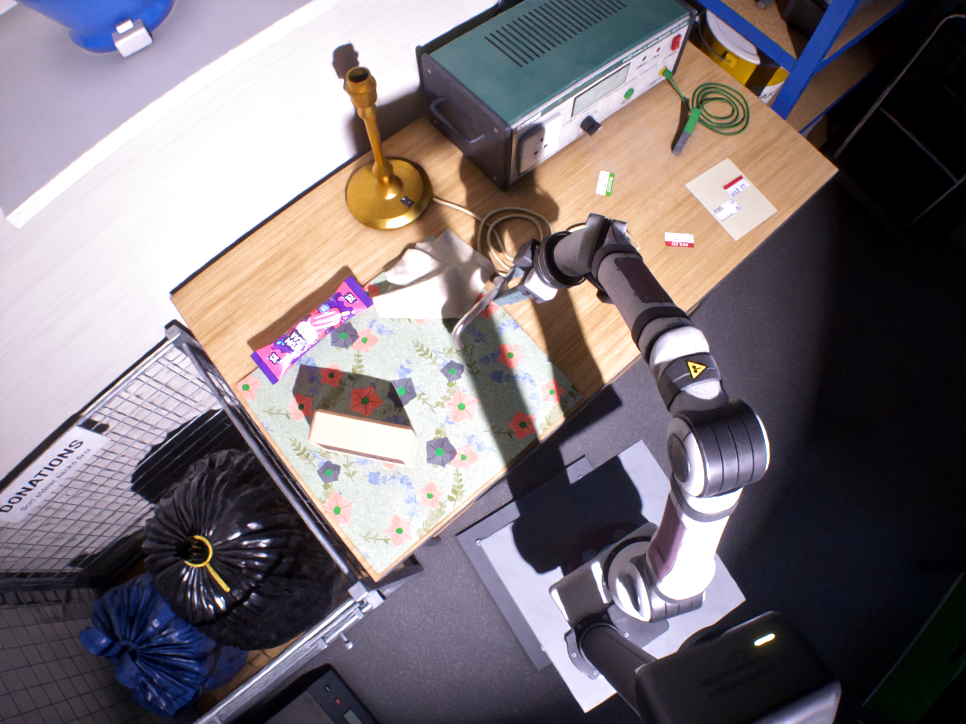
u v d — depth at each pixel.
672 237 0.974
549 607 0.958
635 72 0.960
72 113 0.397
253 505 1.095
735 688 0.279
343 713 1.499
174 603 1.018
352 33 0.798
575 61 0.877
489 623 1.629
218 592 1.016
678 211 0.989
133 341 0.975
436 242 0.950
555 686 1.579
